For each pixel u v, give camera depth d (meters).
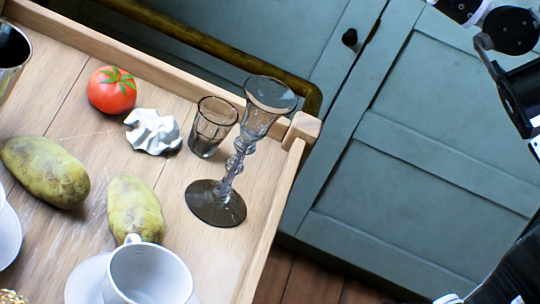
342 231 2.607
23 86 1.611
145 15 1.748
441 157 2.460
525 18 1.608
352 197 2.565
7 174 1.501
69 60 1.674
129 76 1.621
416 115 2.428
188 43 1.757
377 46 2.353
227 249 1.543
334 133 2.478
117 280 1.414
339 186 2.557
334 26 2.358
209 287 1.492
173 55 2.464
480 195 2.491
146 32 2.438
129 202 1.476
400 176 2.514
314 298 2.684
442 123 2.427
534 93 1.577
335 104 2.441
